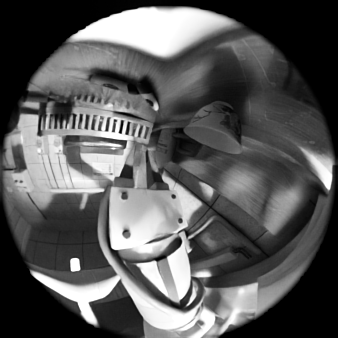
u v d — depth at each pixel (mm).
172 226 56
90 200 638
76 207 510
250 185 112
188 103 81
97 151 333
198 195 261
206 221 201
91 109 109
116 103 106
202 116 55
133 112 168
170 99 83
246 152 118
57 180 273
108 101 92
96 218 783
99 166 581
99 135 172
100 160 570
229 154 156
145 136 307
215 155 190
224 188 169
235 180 145
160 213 58
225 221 154
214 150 191
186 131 94
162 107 117
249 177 115
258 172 97
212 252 172
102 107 119
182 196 326
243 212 130
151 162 121
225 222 152
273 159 63
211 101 58
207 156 211
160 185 94
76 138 149
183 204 319
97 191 642
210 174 205
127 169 82
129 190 53
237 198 137
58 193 297
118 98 86
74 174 417
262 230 71
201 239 225
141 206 52
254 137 53
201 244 220
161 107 118
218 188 183
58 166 259
